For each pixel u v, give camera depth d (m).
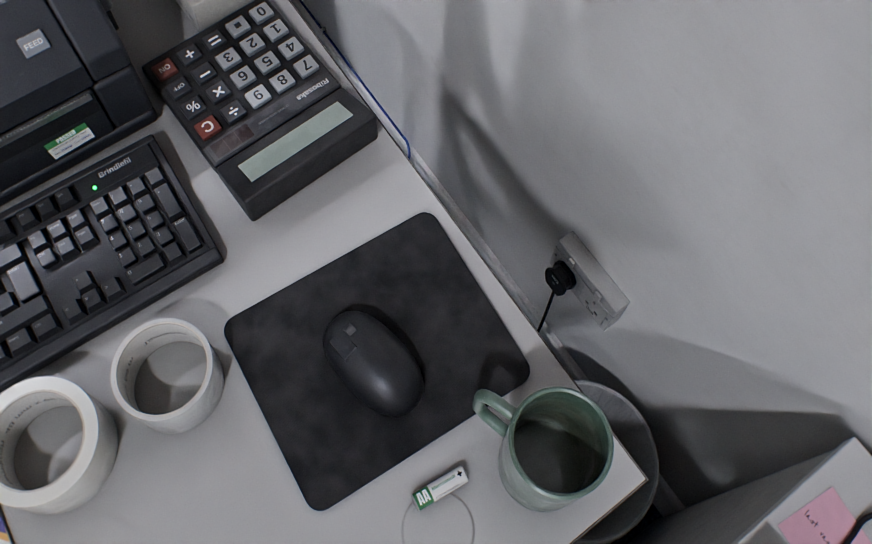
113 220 0.720
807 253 0.807
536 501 0.603
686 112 0.858
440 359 0.700
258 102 0.779
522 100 1.174
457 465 0.667
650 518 1.525
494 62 1.189
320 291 0.721
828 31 0.647
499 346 0.706
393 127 1.751
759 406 1.040
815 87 0.688
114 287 0.698
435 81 1.428
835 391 0.884
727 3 0.726
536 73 1.097
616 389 1.437
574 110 1.059
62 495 0.603
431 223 0.753
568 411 0.635
